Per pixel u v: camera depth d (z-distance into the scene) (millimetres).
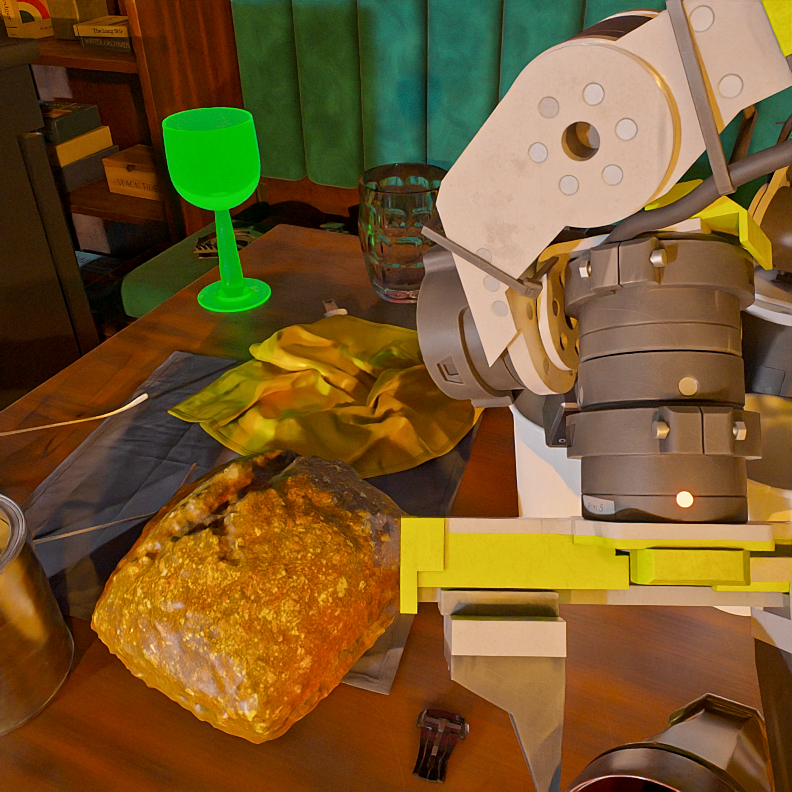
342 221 1921
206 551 388
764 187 548
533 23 1425
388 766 381
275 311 778
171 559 392
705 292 258
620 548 246
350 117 1685
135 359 707
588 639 441
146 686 422
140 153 1919
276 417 618
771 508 394
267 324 756
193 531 411
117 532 520
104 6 1816
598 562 266
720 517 250
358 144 1723
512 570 265
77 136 1947
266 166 1837
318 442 567
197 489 430
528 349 287
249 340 731
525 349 287
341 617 392
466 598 263
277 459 462
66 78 2065
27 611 386
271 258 885
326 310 770
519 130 242
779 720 269
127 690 420
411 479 558
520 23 1434
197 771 382
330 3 1565
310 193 1917
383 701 411
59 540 515
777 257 542
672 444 241
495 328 284
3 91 1141
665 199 267
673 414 242
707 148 216
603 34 227
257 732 367
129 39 1646
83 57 1634
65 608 466
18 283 1238
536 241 258
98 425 624
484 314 283
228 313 777
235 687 364
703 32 208
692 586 269
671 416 242
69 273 1338
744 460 263
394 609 442
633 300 262
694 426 241
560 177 243
